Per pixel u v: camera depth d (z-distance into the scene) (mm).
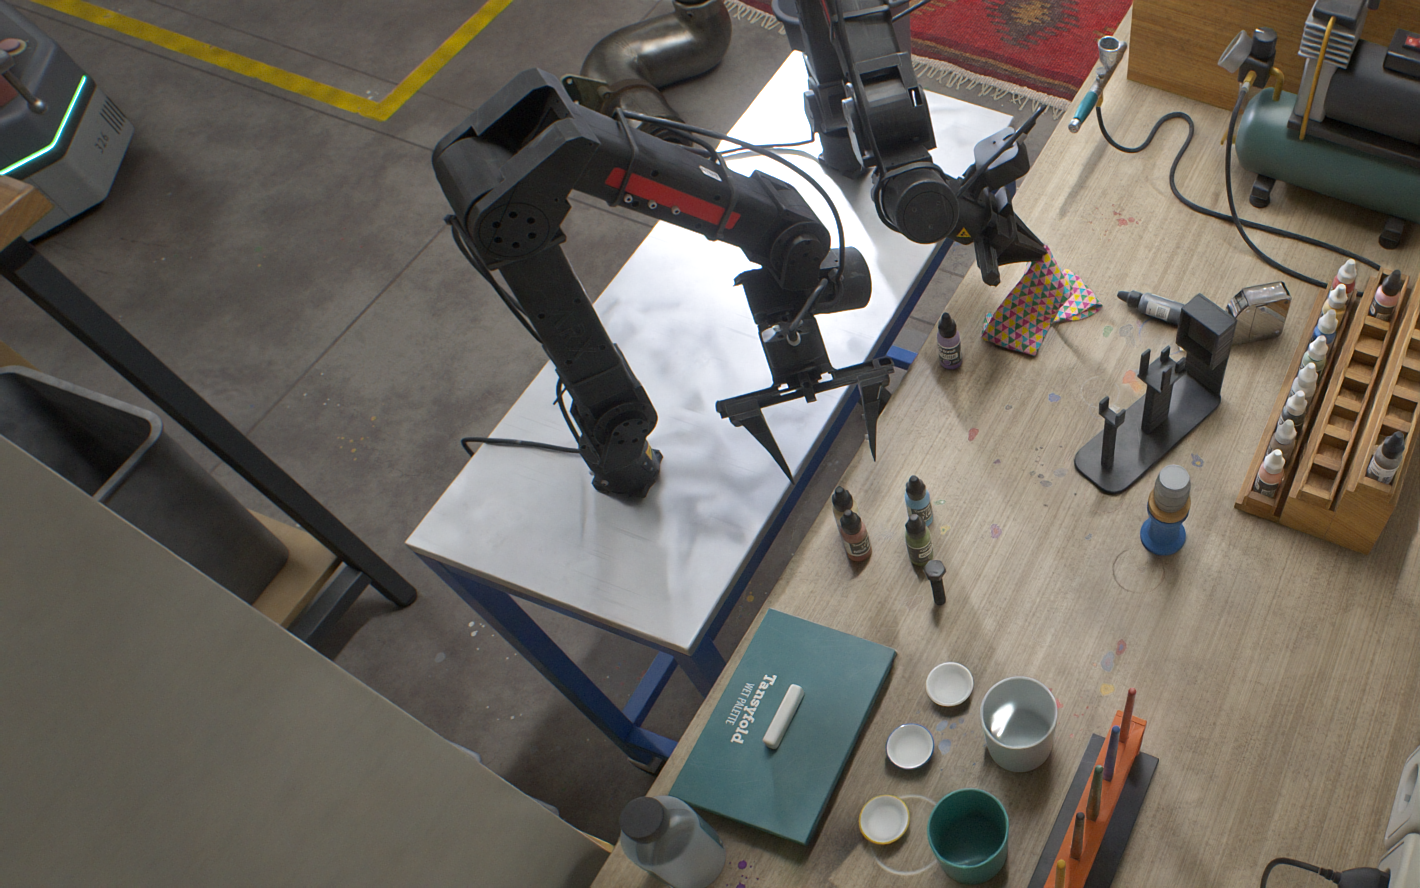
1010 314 1250
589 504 1121
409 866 760
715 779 988
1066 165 1415
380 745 690
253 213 2285
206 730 565
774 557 1974
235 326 2148
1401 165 1300
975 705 1063
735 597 1118
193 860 586
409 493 1995
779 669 1041
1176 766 1045
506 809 847
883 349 1271
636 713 1614
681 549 1103
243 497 1973
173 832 568
